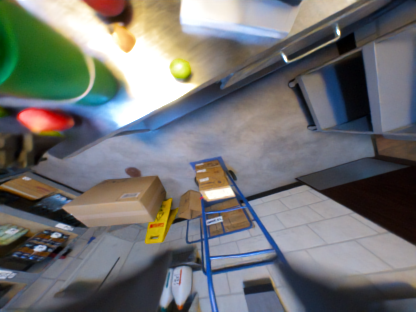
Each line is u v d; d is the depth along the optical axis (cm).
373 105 63.9
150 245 168.3
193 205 132.6
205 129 117.0
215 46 21.6
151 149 126.8
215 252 123.0
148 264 6.0
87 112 26.8
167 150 128.2
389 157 132.7
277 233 114.6
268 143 127.8
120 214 106.0
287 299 77.6
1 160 18.6
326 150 135.2
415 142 133.6
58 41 13.4
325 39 67.1
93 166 136.0
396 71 55.7
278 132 121.4
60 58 13.6
